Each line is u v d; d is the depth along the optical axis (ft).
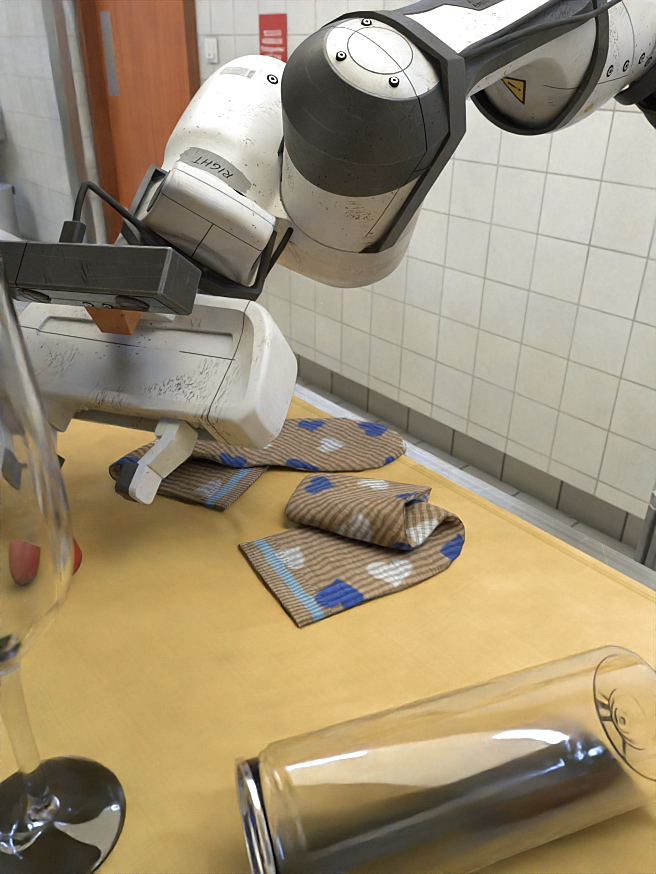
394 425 8.152
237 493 1.531
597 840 0.880
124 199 11.984
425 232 6.916
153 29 9.759
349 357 8.400
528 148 5.802
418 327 7.382
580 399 6.153
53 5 10.757
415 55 1.245
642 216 5.263
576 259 5.778
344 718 1.036
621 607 1.251
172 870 0.841
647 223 5.250
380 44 1.232
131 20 10.117
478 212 6.371
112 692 1.072
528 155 5.822
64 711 1.040
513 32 1.402
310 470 1.628
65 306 1.481
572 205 5.661
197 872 0.839
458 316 6.922
